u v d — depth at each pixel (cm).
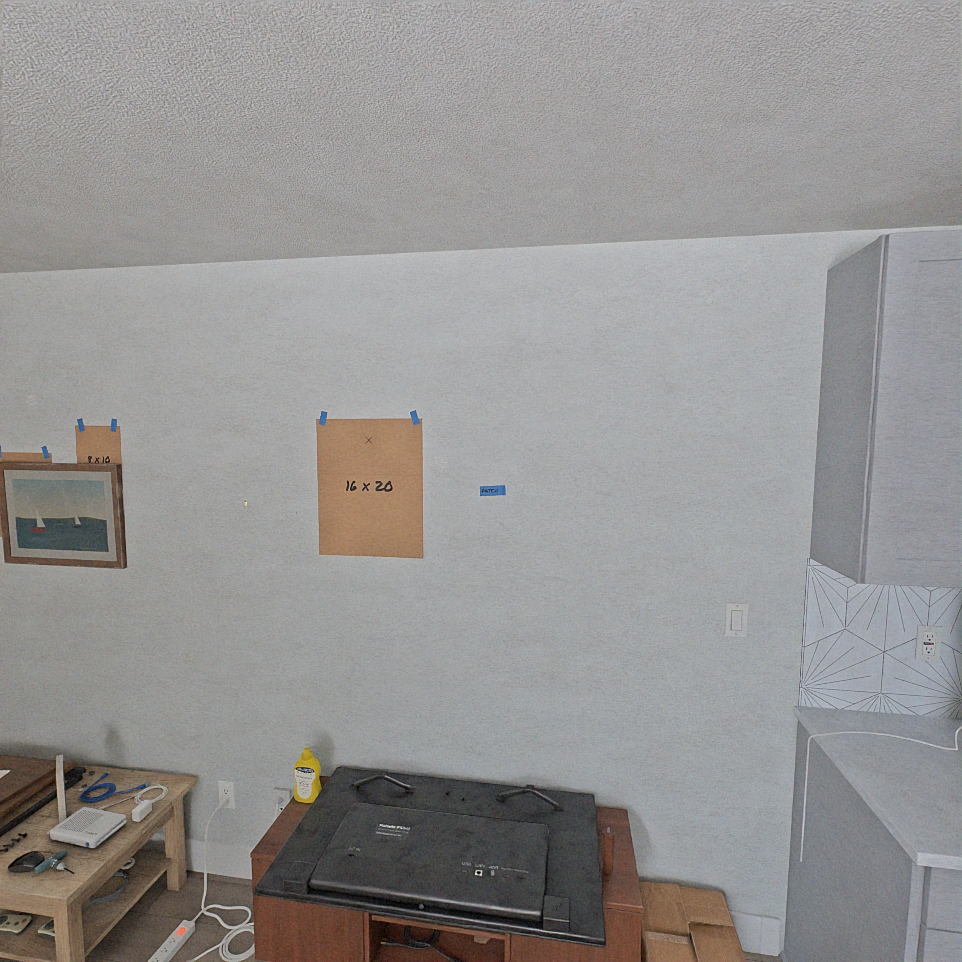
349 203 147.1
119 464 211.2
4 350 216.0
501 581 192.2
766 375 172.3
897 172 128.4
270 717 212.0
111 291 206.2
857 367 148.4
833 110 104.1
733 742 184.4
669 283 174.4
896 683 174.0
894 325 136.2
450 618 196.5
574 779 194.6
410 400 191.5
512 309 183.0
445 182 134.6
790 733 181.2
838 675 176.6
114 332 207.6
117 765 225.5
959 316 134.3
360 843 161.9
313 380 196.6
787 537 175.7
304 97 100.9
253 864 168.9
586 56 89.6
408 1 78.4
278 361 198.1
